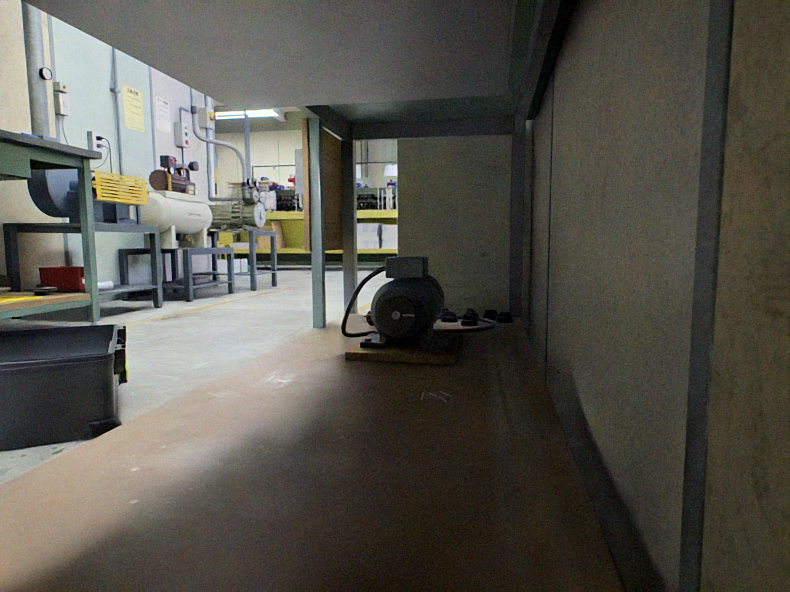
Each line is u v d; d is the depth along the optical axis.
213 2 0.518
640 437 0.457
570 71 0.907
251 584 0.356
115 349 1.091
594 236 0.672
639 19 0.481
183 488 0.495
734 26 0.291
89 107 3.337
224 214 4.379
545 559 0.382
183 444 0.603
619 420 0.531
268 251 7.307
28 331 1.346
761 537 0.255
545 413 0.705
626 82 0.524
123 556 0.389
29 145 2.102
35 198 2.682
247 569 0.372
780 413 0.239
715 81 0.310
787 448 0.233
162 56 0.667
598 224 0.648
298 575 0.365
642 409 0.452
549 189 1.188
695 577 0.329
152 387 1.418
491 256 1.718
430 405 0.741
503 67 0.713
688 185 0.354
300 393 0.803
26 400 0.989
